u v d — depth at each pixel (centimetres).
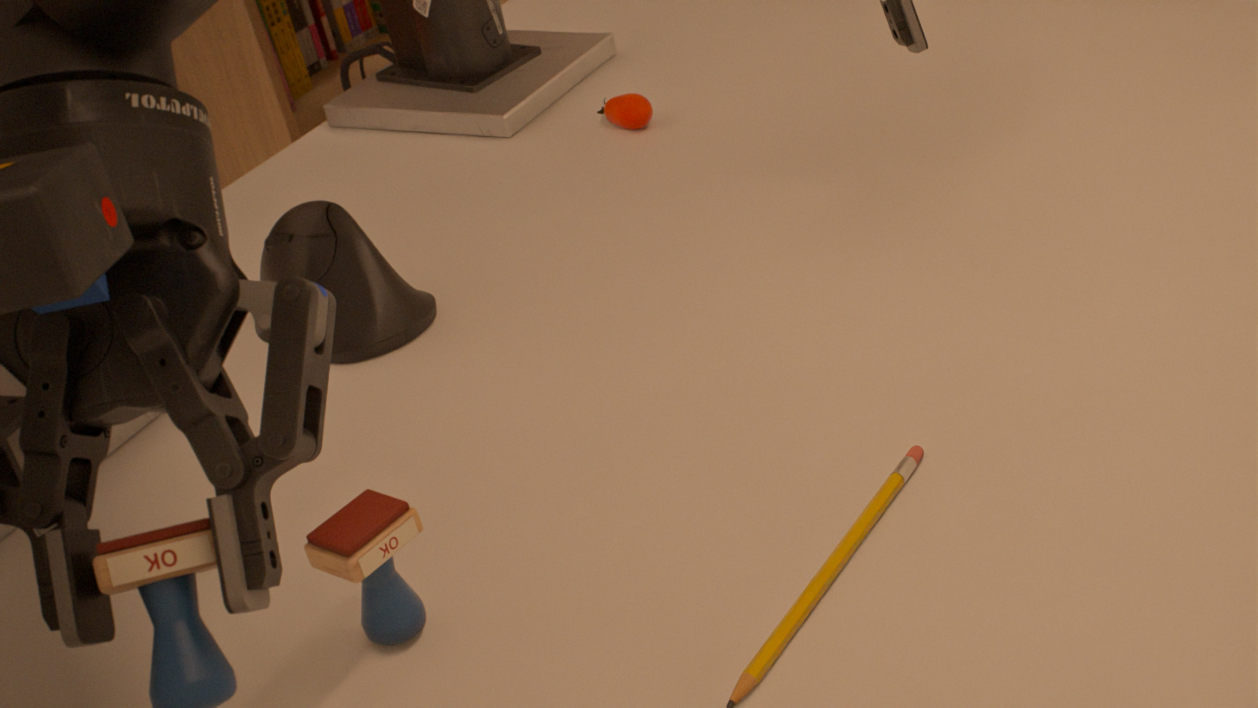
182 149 49.6
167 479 76.0
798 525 67.8
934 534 66.3
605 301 86.7
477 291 89.3
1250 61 106.0
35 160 42.6
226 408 50.1
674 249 91.2
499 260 92.3
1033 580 63.1
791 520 68.1
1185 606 60.9
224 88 190.8
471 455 75.1
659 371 79.8
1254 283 81.1
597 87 114.5
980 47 113.4
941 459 70.8
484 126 108.0
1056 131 99.7
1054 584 62.8
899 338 80.1
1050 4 119.4
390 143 109.5
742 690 58.7
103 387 49.1
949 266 86.1
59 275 40.7
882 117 104.4
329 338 51.4
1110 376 75.2
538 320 85.7
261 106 190.4
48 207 40.2
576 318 85.4
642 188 98.8
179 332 49.3
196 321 49.4
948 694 58.2
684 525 68.6
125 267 49.5
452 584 66.8
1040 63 109.6
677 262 89.8
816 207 94.0
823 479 70.5
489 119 107.5
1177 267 83.4
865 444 72.5
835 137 102.4
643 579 65.8
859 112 105.5
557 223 95.8
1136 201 90.3
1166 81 104.6
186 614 49.4
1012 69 109.2
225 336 50.9
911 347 79.3
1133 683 57.7
